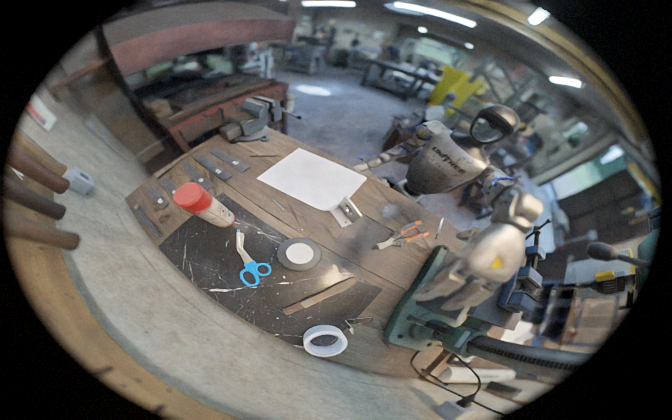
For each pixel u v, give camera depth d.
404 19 1.846
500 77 2.135
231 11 0.288
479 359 0.271
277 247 0.434
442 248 0.466
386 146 1.879
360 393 0.148
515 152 1.403
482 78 2.483
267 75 1.542
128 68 0.236
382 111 2.525
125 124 0.865
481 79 2.526
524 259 0.243
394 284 0.435
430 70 3.119
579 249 0.756
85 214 0.172
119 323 0.076
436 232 0.526
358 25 2.516
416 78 2.381
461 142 0.414
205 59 2.083
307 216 0.493
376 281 0.426
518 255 0.132
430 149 0.491
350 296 0.394
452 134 0.434
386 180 0.820
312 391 0.130
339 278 0.416
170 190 0.449
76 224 0.130
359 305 0.384
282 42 3.062
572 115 1.403
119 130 0.849
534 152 2.569
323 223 0.490
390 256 0.468
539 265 1.191
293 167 0.570
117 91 0.547
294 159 0.588
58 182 0.065
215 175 0.512
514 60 1.459
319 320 0.349
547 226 1.992
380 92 3.068
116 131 0.826
